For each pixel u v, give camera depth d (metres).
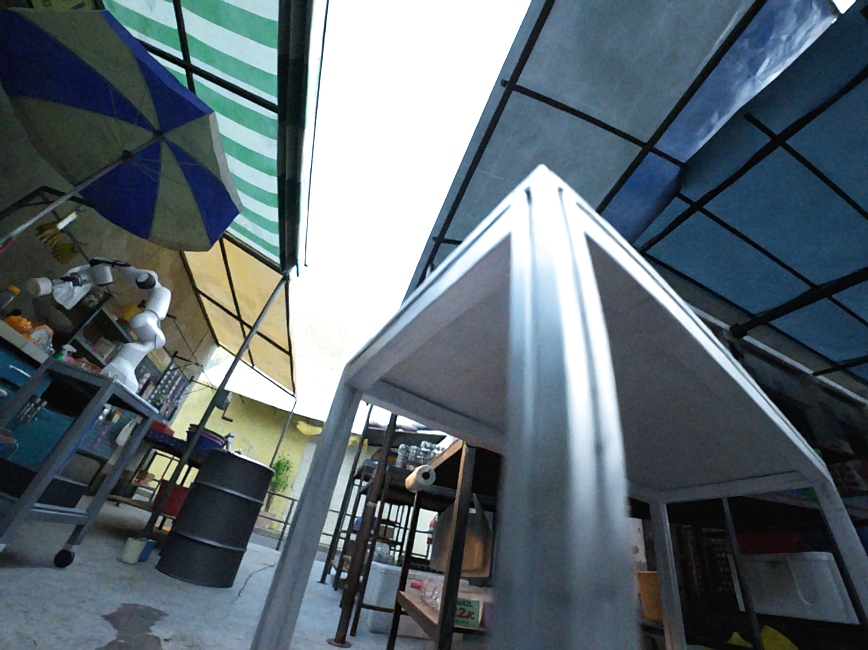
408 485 1.117
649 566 1.713
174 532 1.603
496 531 3.657
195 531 1.596
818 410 3.671
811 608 0.928
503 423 0.662
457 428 0.634
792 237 2.368
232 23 1.559
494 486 1.363
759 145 1.913
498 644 0.100
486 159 2.012
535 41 1.436
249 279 3.509
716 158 2.069
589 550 0.101
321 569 3.653
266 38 1.564
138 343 1.498
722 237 2.640
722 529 1.613
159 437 2.149
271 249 2.952
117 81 1.593
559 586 0.095
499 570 0.118
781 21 1.415
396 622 1.041
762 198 2.159
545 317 0.172
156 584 1.258
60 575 0.967
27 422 1.338
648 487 0.919
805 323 3.150
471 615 0.685
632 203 2.448
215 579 1.542
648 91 1.712
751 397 0.386
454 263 0.345
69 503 1.101
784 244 2.472
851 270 2.487
